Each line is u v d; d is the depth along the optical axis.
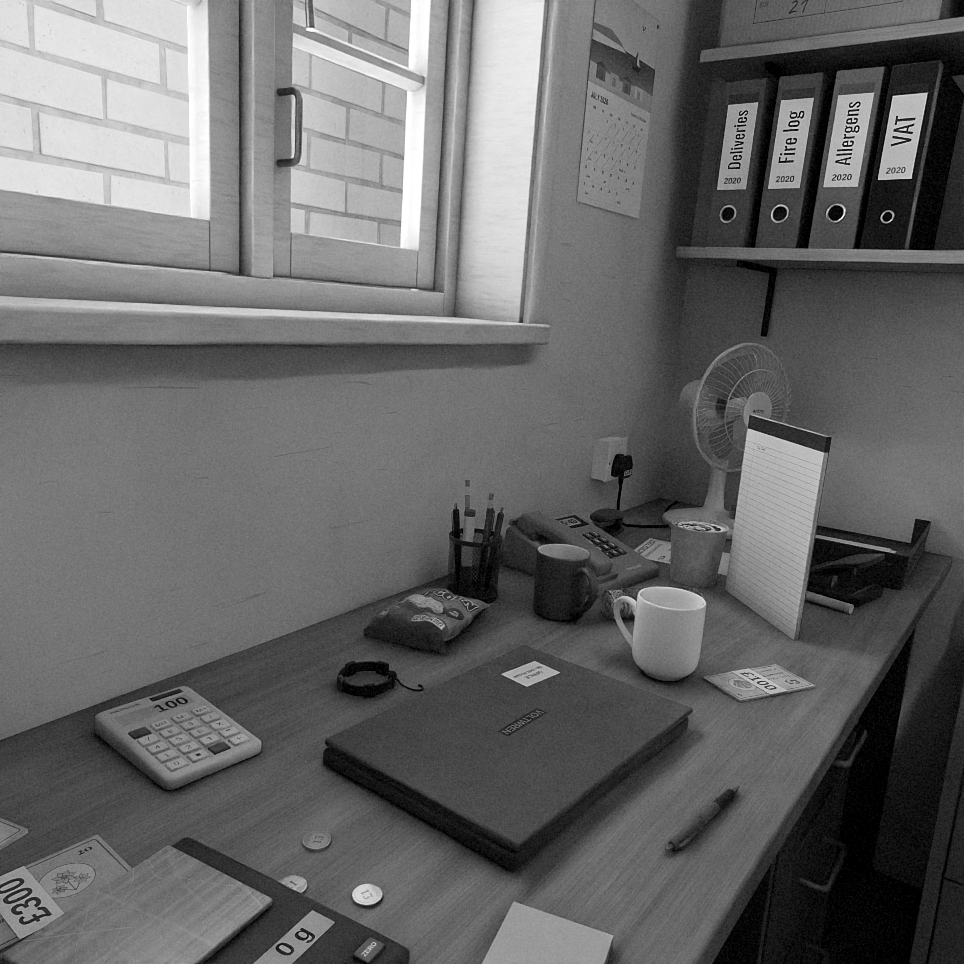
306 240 1.230
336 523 1.154
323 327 1.014
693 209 1.941
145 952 0.528
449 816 0.716
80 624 0.870
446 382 1.298
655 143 1.725
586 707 0.905
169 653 0.967
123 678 0.924
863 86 1.486
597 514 1.626
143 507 0.904
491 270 1.451
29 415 0.789
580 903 0.650
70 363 0.812
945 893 1.335
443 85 1.412
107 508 0.870
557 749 0.816
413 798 0.741
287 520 1.078
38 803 0.728
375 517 1.219
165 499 0.925
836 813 1.303
